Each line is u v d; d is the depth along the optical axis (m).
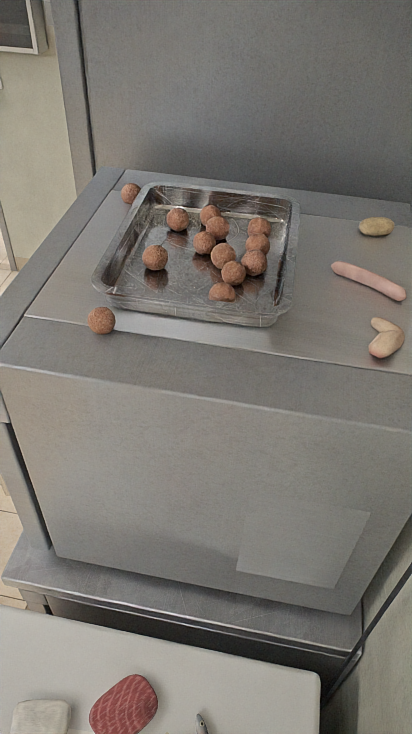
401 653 0.728
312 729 0.817
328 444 0.618
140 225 0.850
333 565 0.809
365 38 0.884
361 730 0.854
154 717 0.820
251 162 1.065
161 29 0.931
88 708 0.825
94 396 0.637
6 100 2.453
